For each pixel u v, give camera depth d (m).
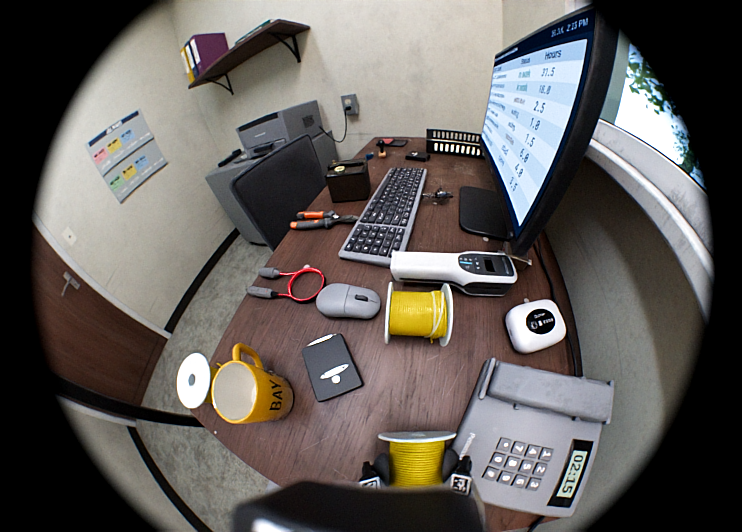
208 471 0.457
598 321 0.176
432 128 0.892
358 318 0.313
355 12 0.435
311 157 0.697
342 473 0.161
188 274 1.275
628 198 0.117
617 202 0.143
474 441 0.153
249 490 0.439
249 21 0.425
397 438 0.140
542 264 0.317
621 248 0.141
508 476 0.099
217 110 0.972
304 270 0.383
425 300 0.239
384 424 0.204
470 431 0.165
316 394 0.224
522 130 0.197
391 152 0.789
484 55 0.480
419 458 0.124
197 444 0.560
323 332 0.303
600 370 0.140
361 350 0.278
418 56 0.591
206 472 0.448
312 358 0.259
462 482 0.082
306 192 0.719
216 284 1.393
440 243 0.398
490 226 0.399
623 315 0.124
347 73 0.737
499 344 0.249
